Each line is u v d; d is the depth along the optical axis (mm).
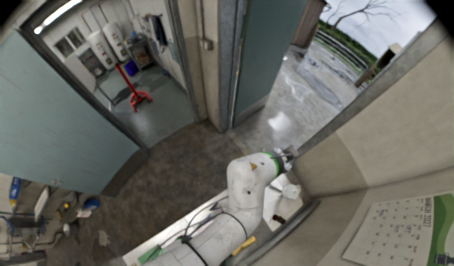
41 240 826
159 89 2105
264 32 573
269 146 1833
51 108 299
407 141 136
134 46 1532
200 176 1703
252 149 1812
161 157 1752
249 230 291
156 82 2172
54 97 276
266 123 1931
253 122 1925
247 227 286
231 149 1801
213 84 1085
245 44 628
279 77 2303
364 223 264
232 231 262
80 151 749
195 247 219
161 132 1849
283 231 678
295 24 561
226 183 1691
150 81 2192
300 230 585
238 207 305
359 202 369
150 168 1712
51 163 500
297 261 394
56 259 1173
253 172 260
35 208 546
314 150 609
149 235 1507
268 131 1896
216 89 1109
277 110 2016
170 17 424
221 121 1586
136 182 1660
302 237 516
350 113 310
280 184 776
